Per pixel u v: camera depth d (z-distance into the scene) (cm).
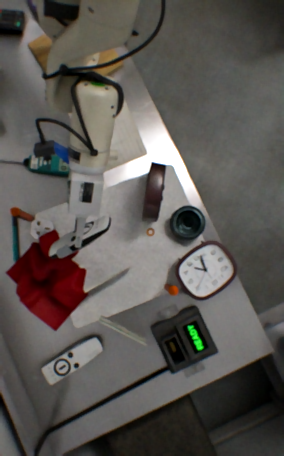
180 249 96.2
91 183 67.3
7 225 97.1
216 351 92.7
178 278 91.3
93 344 92.1
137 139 99.0
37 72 100.9
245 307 95.2
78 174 68.6
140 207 97.2
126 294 95.2
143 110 99.9
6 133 99.4
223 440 167.7
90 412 92.9
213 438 170.5
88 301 95.1
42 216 97.0
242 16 197.5
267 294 184.3
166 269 95.8
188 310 93.8
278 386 166.8
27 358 94.1
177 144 191.2
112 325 88.7
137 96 100.2
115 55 100.0
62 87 68.1
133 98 100.2
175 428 125.0
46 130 99.4
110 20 55.1
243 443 160.7
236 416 179.1
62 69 61.7
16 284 95.8
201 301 95.3
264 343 94.3
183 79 194.4
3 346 91.6
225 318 94.9
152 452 124.3
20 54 101.3
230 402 179.7
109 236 96.5
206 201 188.6
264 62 195.1
